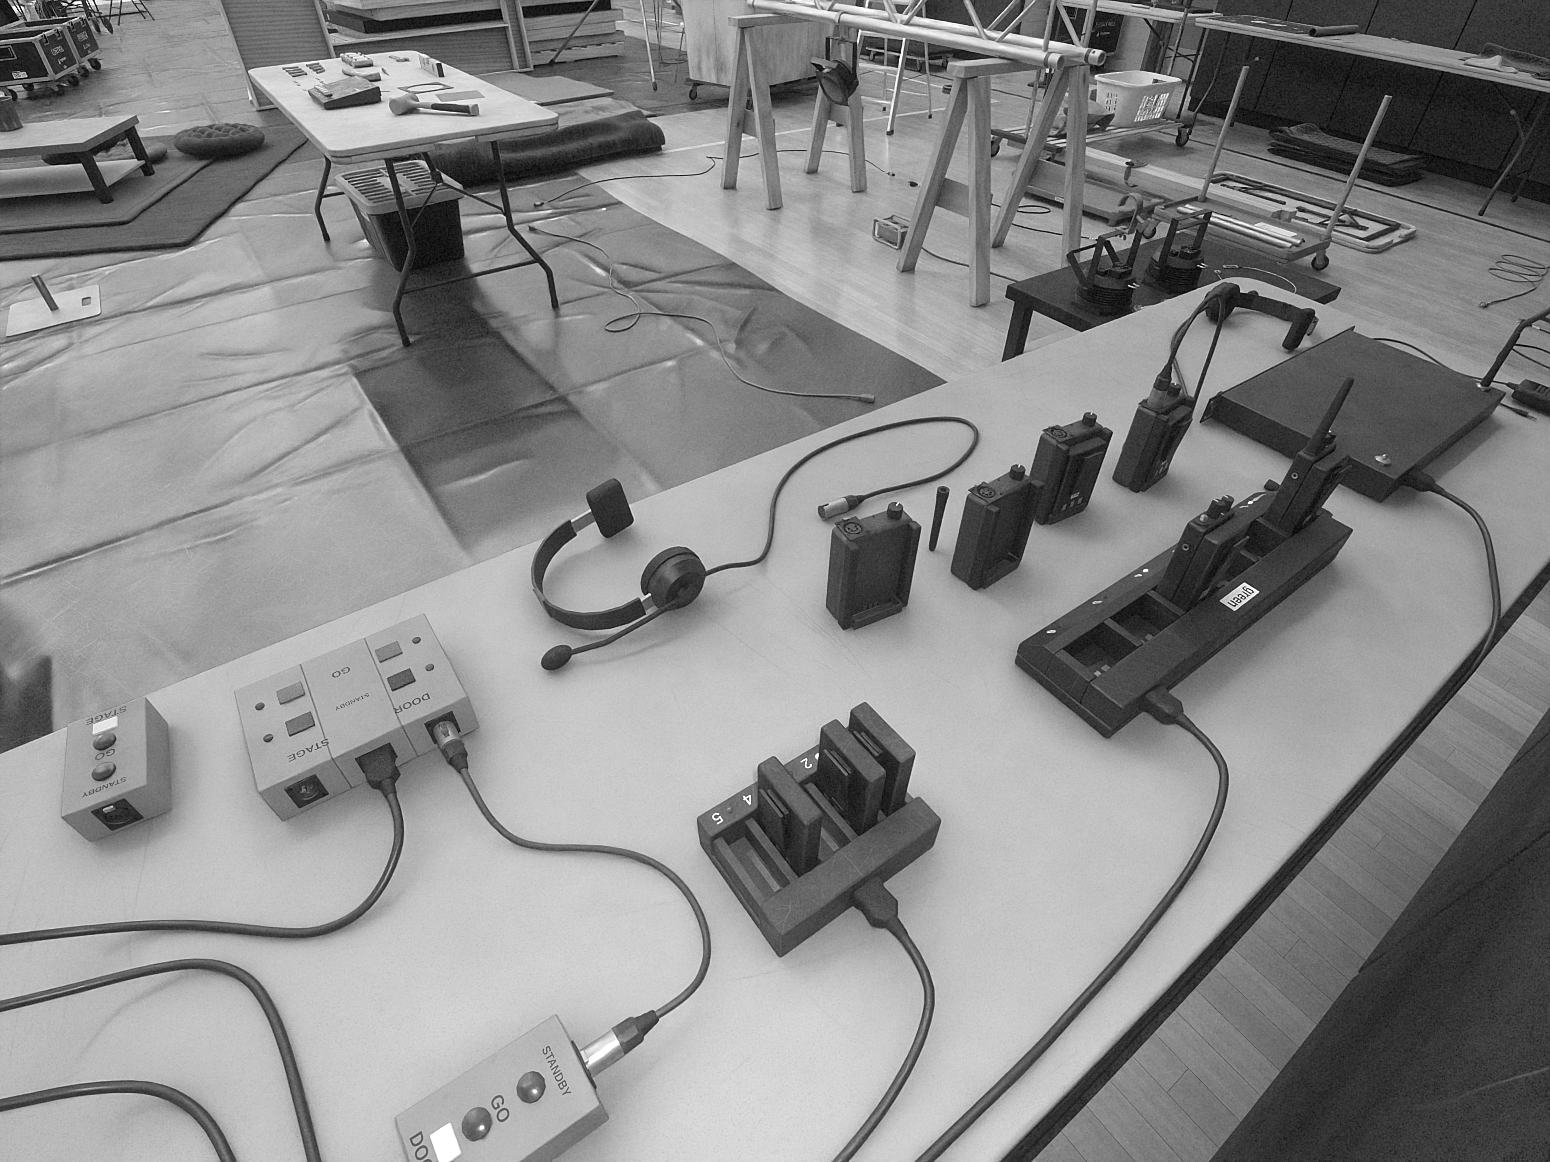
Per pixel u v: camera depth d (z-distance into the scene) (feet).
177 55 26.809
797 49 19.423
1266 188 14.930
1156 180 14.131
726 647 2.668
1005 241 12.557
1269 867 2.088
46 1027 1.730
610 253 11.883
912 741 2.391
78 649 5.772
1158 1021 3.984
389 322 10.031
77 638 5.856
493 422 8.228
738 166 14.180
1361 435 3.492
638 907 1.995
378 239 11.244
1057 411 3.867
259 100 19.595
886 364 9.301
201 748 2.323
